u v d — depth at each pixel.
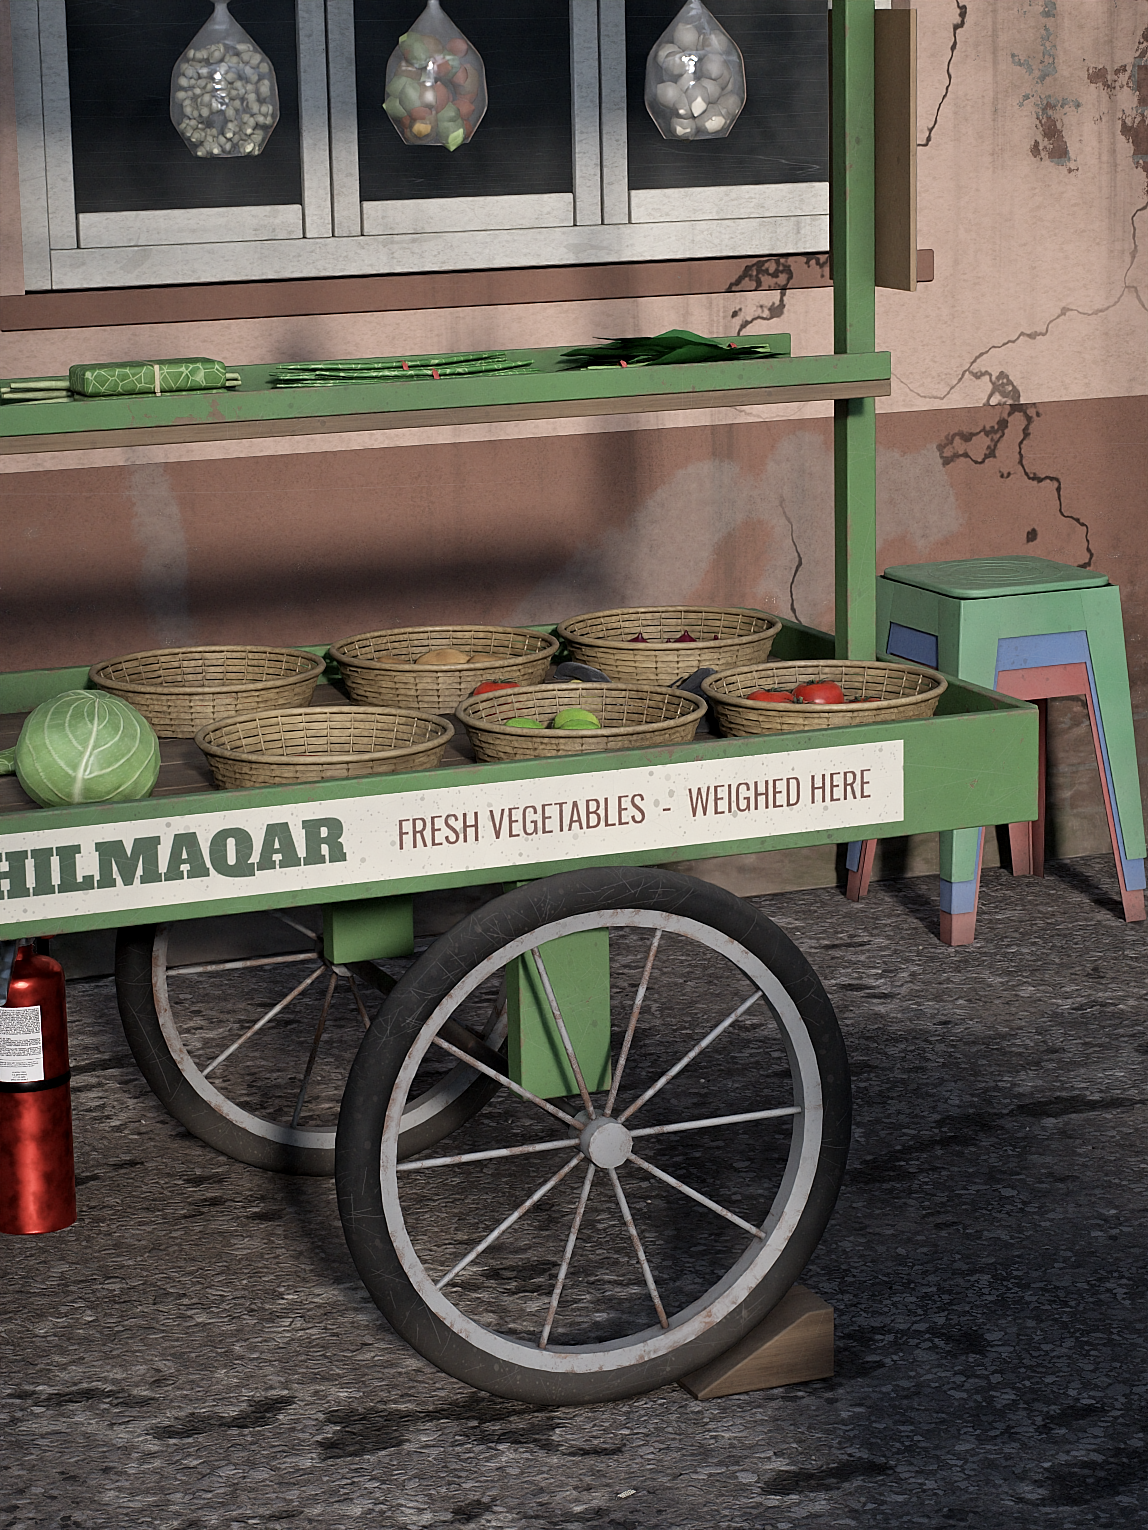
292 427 3.720
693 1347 3.755
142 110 5.294
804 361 3.925
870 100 4.021
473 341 5.461
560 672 4.071
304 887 3.560
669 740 3.743
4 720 4.119
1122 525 5.940
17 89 5.194
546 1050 3.747
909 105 3.951
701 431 5.625
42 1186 4.288
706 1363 3.770
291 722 3.828
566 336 5.516
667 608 4.413
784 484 5.695
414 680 4.078
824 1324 3.788
